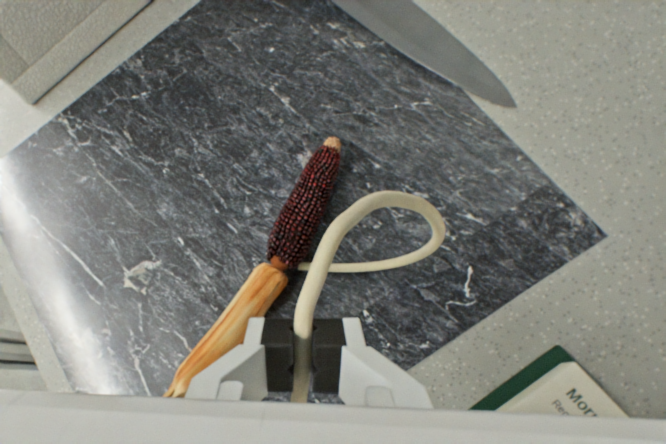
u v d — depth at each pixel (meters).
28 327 0.308
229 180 0.291
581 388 0.210
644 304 0.224
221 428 0.067
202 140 0.302
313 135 0.283
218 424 0.068
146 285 0.291
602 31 0.254
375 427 0.064
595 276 0.231
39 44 0.309
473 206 0.251
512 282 0.239
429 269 0.250
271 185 0.283
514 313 0.237
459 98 0.265
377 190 0.266
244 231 0.281
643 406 0.216
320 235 0.269
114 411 0.073
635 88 0.244
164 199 0.300
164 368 0.277
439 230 0.173
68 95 0.339
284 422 0.067
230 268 0.279
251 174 0.288
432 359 0.242
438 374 0.240
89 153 0.322
